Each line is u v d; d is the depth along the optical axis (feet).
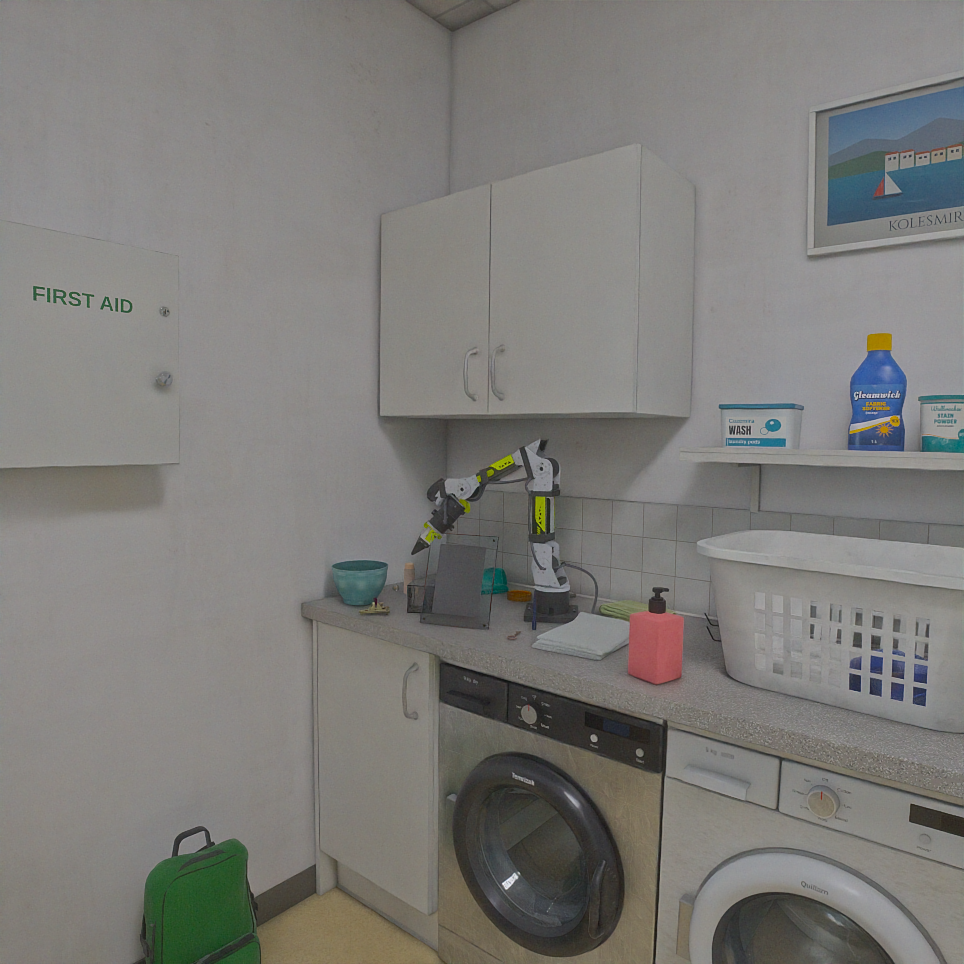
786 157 5.459
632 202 5.110
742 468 5.798
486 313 6.033
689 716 4.018
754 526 5.723
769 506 5.668
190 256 5.419
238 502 5.871
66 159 4.661
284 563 6.266
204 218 5.492
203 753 5.707
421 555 7.675
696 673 4.575
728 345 5.832
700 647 5.157
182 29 5.240
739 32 5.639
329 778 6.442
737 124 5.693
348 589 6.232
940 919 3.403
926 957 3.354
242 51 5.655
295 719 6.435
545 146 6.915
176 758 5.519
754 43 5.567
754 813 4.015
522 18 7.026
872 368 4.761
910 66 4.865
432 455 7.737
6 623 4.523
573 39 6.654
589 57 6.552
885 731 3.632
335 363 6.612
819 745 3.560
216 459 5.692
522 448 5.972
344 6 6.450
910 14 4.841
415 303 6.575
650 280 5.311
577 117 6.666
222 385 5.700
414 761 5.697
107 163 4.878
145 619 5.279
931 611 3.542
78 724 4.912
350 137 6.603
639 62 6.226
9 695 4.550
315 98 6.259
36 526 4.648
